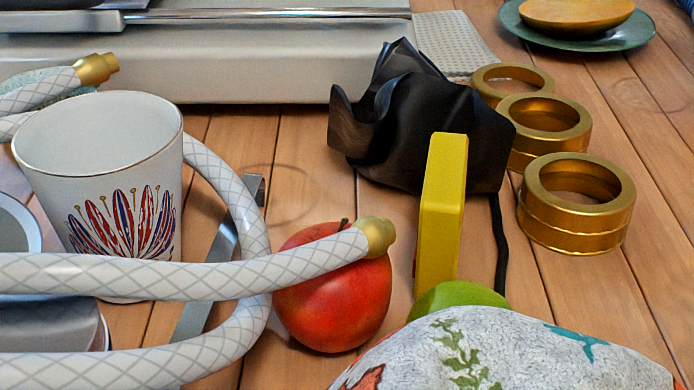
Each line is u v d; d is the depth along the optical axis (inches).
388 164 18.10
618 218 16.55
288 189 19.28
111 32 21.80
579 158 18.15
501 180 17.58
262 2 23.70
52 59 20.88
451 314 11.63
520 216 17.86
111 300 15.58
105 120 15.78
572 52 26.13
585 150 19.80
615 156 20.50
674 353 14.58
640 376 11.57
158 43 21.12
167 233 15.04
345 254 12.75
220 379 14.10
